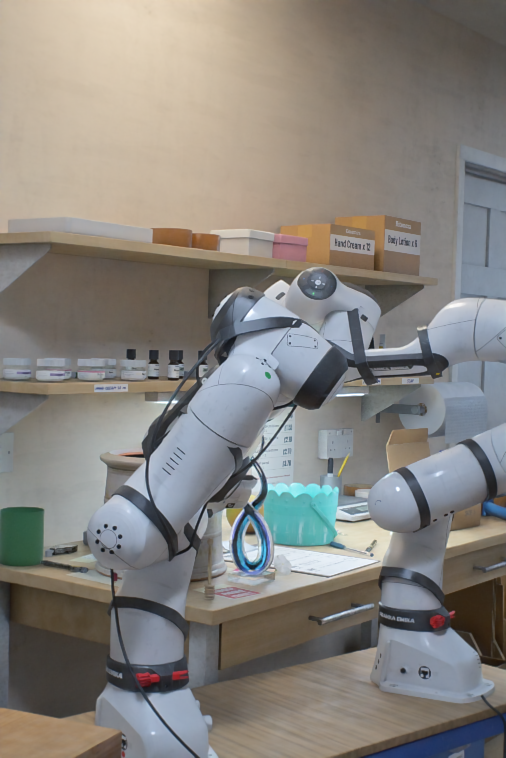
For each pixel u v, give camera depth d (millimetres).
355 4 3585
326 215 3510
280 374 1709
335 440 3544
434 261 4061
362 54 3629
